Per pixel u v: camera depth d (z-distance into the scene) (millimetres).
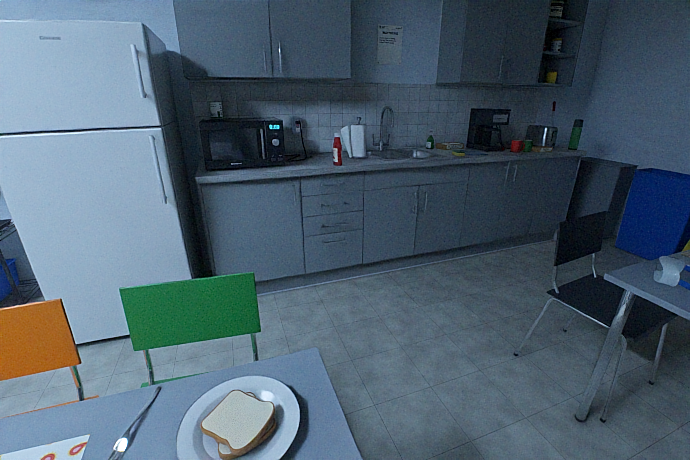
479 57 2480
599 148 3425
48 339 912
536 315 2127
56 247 1597
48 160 1461
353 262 2458
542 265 2773
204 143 1910
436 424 1411
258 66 1998
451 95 2870
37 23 1280
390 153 2721
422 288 2444
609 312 1411
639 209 2862
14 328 874
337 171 2115
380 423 1418
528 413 1452
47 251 1589
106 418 634
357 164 2181
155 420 633
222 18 1845
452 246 2742
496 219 2807
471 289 2428
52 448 570
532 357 1777
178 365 1725
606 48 3209
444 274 2638
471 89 2916
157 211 1704
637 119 3048
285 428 605
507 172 2605
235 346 1867
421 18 2549
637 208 2876
